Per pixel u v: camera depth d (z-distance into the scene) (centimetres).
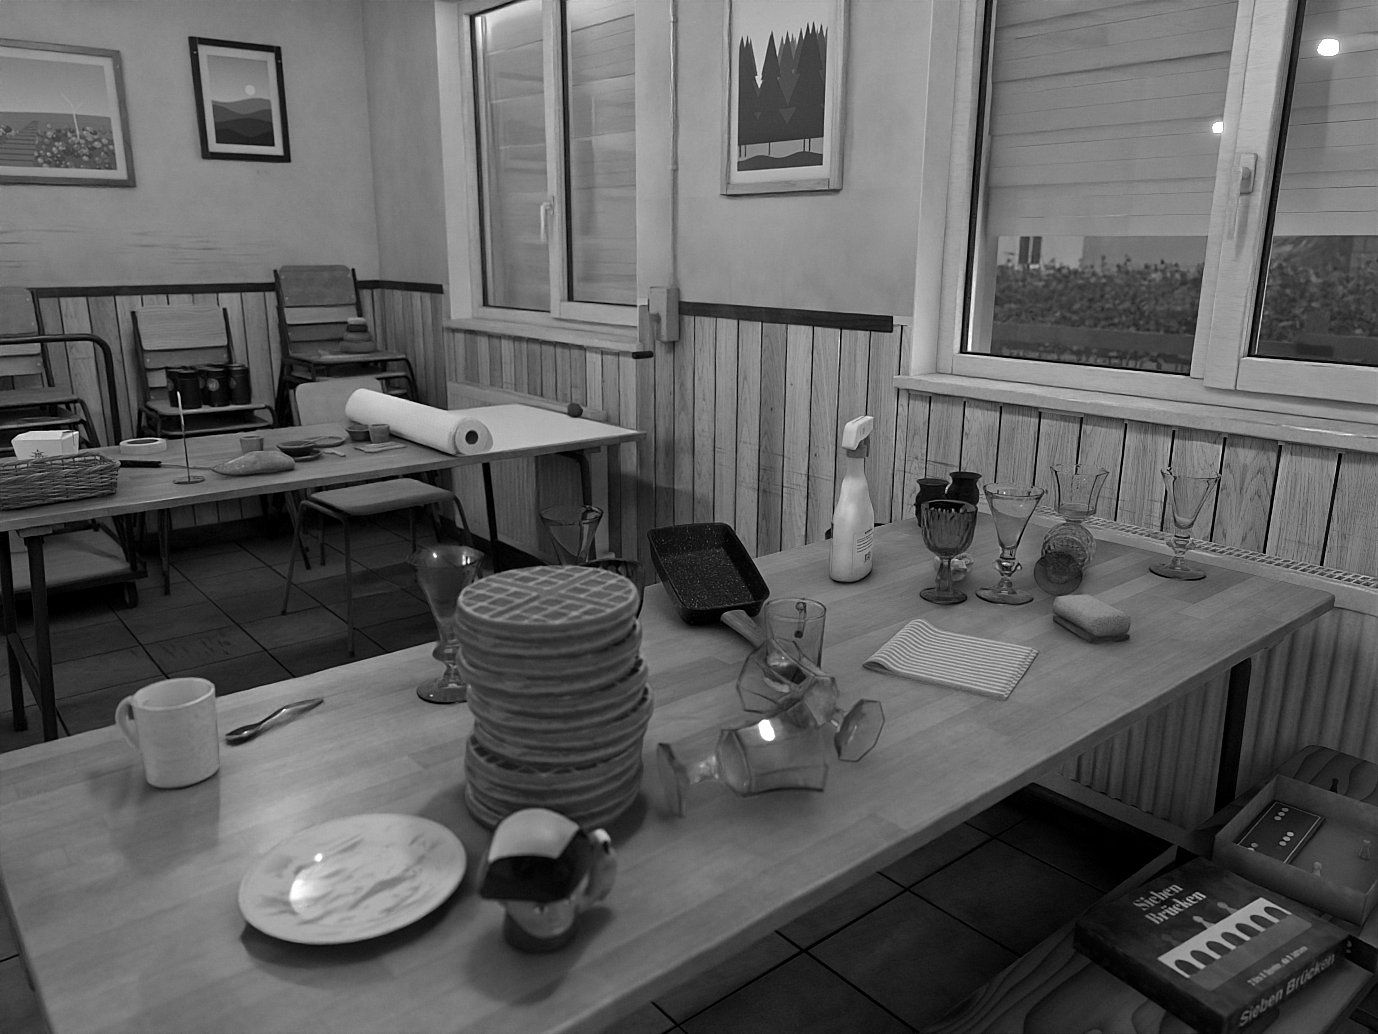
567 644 94.0
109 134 399.2
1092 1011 115.6
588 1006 77.3
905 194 242.7
